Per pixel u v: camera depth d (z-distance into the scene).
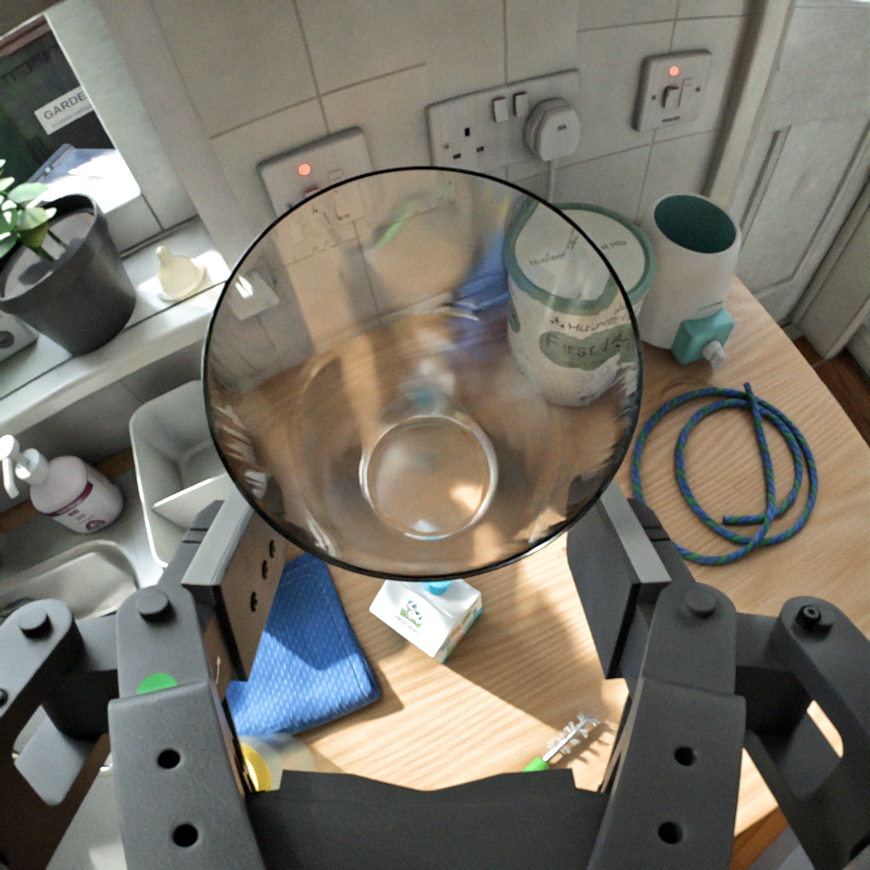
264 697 0.459
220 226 0.429
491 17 0.354
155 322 0.465
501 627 0.481
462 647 0.477
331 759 0.441
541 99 0.434
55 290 0.372
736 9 0.399
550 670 0.460
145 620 0.070
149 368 0.517
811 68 0.719
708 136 0.549
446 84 0.396
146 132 0.422
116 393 0.522
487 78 0.403
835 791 0.053
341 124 0.393
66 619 0.069
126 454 0.597
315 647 0.479
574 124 0.443
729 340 0.589
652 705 0.053
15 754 0.582
